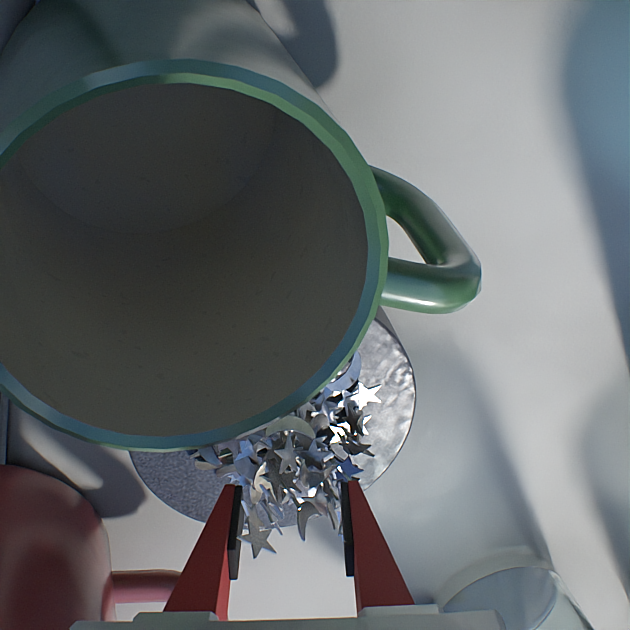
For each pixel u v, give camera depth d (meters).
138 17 0.174
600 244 0.304
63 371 0.192
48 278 0.217
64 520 0.287
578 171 0.287
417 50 0.257
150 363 0.209
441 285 0.198
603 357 0.329
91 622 0.168
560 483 0.358
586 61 0.269
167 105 0.244
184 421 0.192
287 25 0.246
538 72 0.267
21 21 0.224
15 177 0.232
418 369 0.314
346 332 0.184
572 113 0.277
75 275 0.228
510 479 0.351
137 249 0.253
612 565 0.394
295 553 0.347
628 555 0.393
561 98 0.273
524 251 0.299
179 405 0.197
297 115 0.159
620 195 0.295
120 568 0.333
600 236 0.302
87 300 0.222
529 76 0.267
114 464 0.308
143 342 0.215
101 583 0.283
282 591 0.356
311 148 0.213
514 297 0.307
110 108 0.241
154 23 0.170
